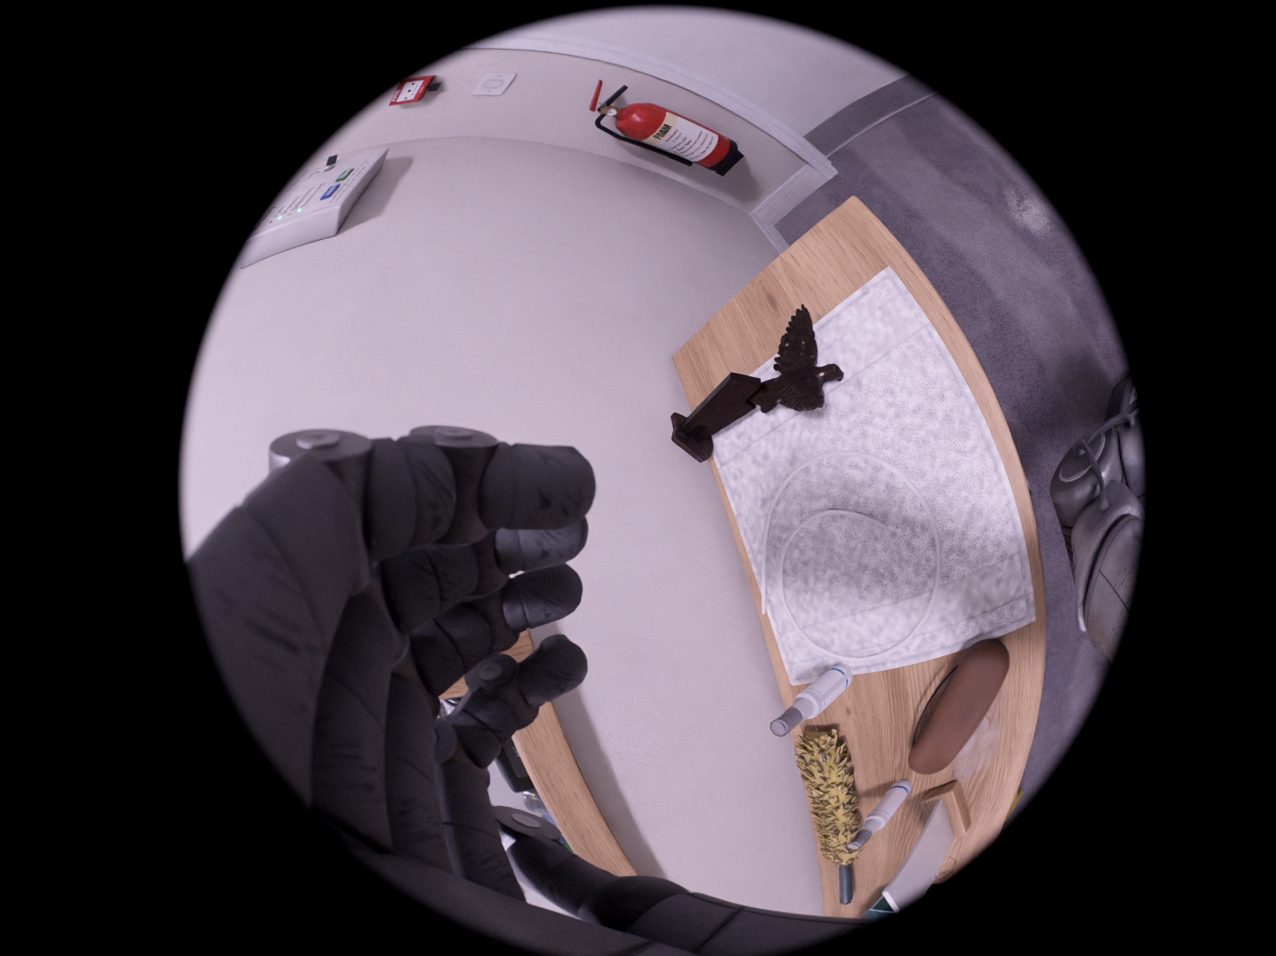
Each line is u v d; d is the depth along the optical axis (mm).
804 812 390
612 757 311
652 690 363
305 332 257
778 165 899
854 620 340
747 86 578
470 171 485
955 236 664
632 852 264
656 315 581
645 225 691
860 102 552
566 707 311
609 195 678
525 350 425
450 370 363
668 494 465
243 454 183
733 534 471
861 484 329
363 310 313
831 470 354
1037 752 397
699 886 266
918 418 276
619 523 415
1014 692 183
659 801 311
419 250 379
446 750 62
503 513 56
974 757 199
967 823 150
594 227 595
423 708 56
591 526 396
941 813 179
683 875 269
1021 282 524
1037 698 154
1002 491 216
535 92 459
